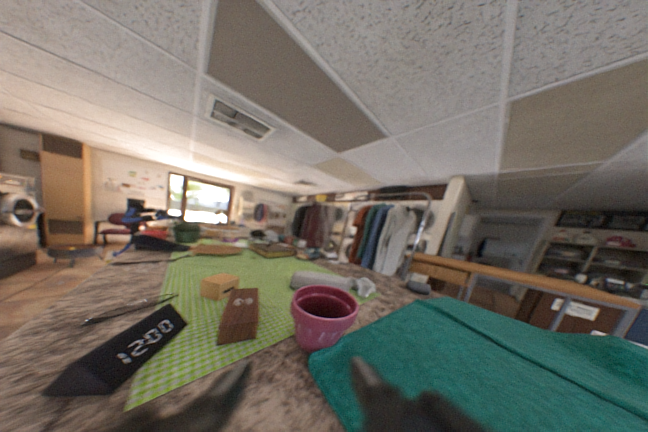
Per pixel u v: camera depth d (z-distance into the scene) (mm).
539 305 1390
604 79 668
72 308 333
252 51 742
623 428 233
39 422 166
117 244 3007
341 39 645
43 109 1554
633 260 2188
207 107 1177
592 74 653
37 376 206
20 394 186
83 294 383
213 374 237
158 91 1090
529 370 321
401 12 543
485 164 1503
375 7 539
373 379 84
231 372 90
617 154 1121
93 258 2220
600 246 2241
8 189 1461
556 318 1150
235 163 2478
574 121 896
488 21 538
